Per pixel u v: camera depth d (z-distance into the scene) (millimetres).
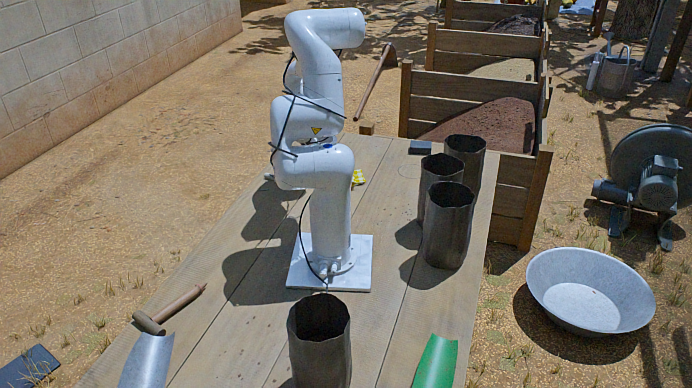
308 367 869
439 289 1192
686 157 2490
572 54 4862
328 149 1084
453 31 3841
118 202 2917
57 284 2369
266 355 1045
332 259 1204
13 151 3185
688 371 1928
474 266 1255
